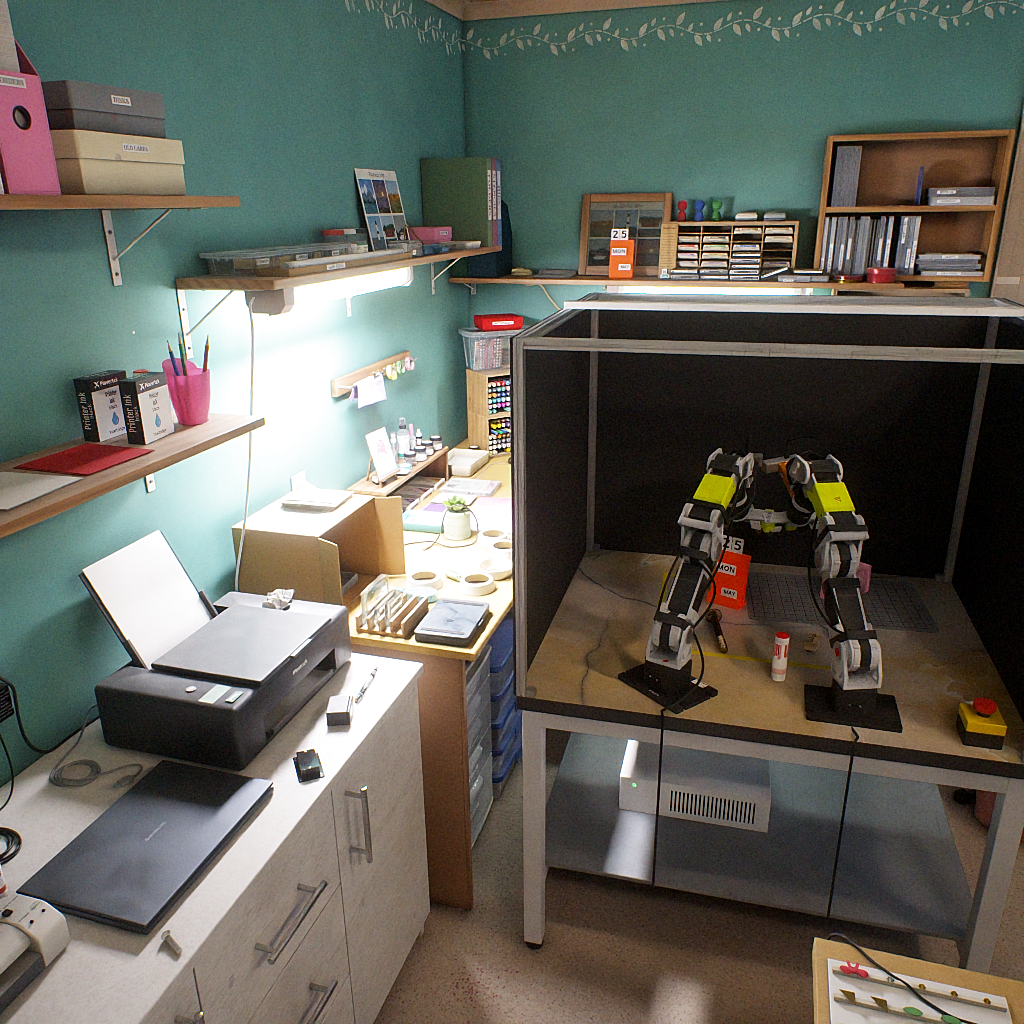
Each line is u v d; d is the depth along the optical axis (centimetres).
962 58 278.4
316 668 181.5
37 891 122.6
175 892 122.3
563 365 203.7
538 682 187.6
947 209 280.9
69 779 148.0
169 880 124.3
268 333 216.6
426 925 214.6
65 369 155.5
